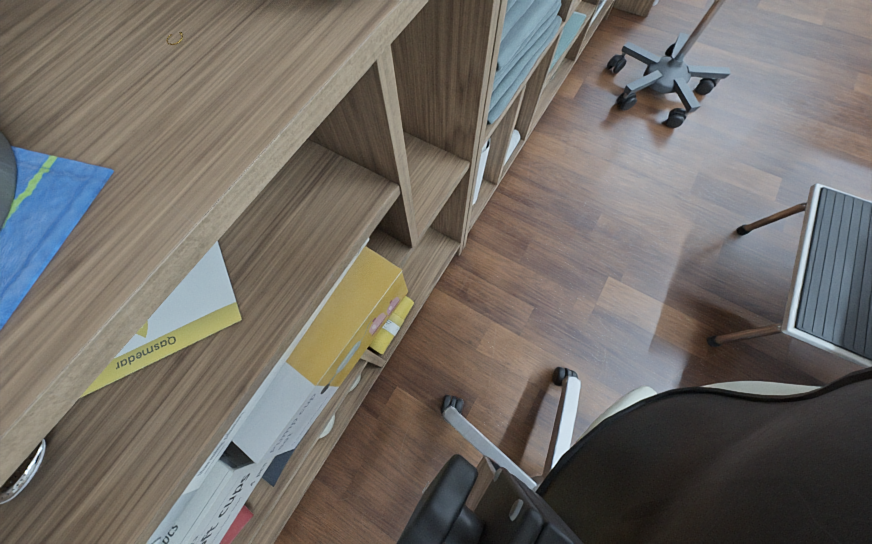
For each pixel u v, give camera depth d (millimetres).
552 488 231
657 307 934
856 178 1036
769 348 880
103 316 161
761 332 761
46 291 168
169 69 220
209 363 326
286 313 339
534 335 926
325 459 775
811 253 731
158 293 176
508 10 484
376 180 389
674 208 1036
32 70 227
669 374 872
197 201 182
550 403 864
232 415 313
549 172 1108
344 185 389
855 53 1208
